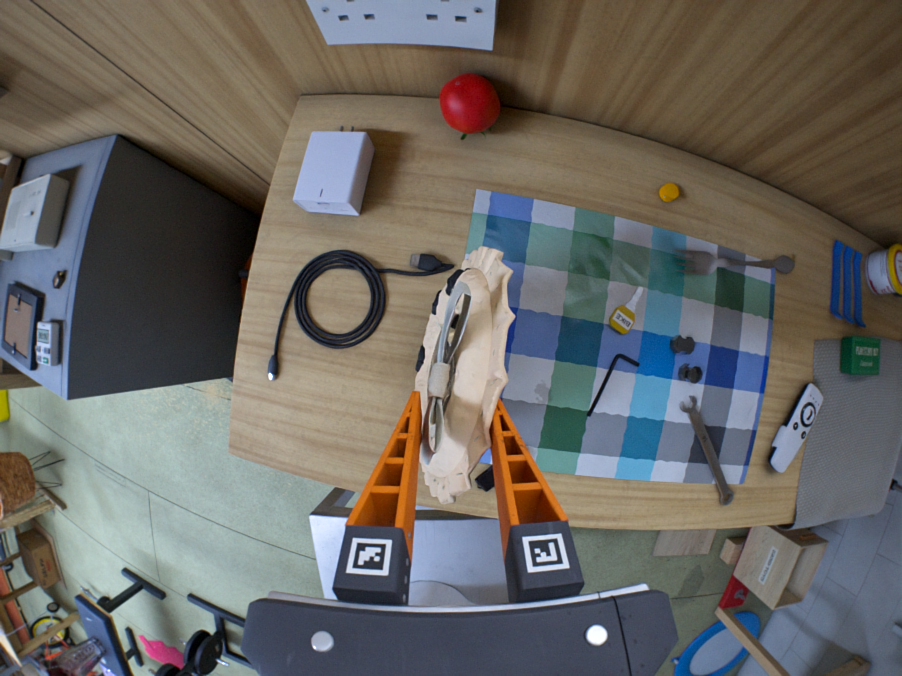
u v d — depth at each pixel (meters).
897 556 0.592
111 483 1.316
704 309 0.345
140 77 0.296
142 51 0.249
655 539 1.204
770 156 0.295
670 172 0.350
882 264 0.296
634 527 0.343
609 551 1.212
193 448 1.293
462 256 0.358
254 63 0.307
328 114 0.368
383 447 0.357
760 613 1.154
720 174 0.347
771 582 0.853
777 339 0.340
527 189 0.357
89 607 0.872
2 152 0.392
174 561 1.290
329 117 0.368
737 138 0.293
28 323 0.416
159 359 0.677
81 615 0.858
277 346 0.361
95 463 1.324
